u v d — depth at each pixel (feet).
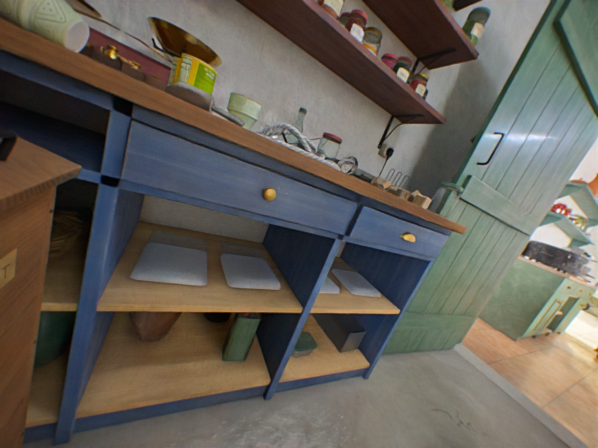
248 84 2.983
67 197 2.646
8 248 0.840
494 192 3.798
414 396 3.847
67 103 2.368
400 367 4.414
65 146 1.571
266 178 1.709
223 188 1.604
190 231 3.300
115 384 2.156
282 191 1.804
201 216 3.365
